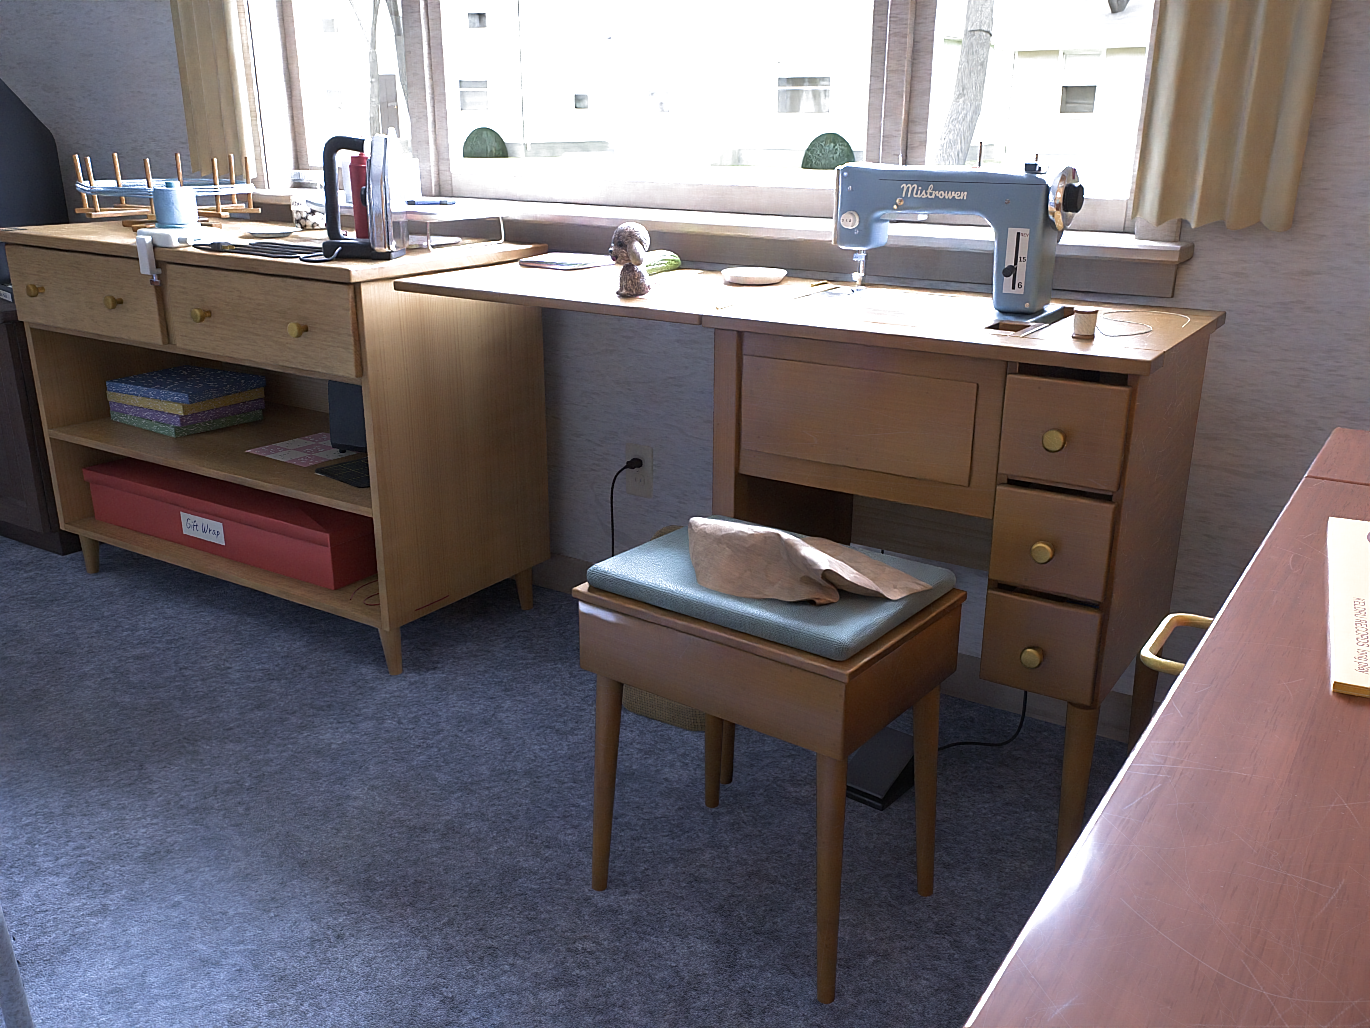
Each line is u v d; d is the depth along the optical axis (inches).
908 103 83.73
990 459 61.87
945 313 68.70
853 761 77.41
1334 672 26.28
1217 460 75.51
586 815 74.12
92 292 97.04
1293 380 72.02
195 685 90.72
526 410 98.03
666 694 59.48
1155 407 60.92
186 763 79.96
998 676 64.12
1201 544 77.39
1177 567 78.59
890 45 82.61
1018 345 59.00
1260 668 27.00
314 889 67.11
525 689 90.21
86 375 109.58
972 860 69.96
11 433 112.70
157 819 73.71
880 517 84.35
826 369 65.44
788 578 57.67
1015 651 63.20
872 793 75.03
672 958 61.72
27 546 119.25
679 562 61.61
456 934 63.46
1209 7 68.30
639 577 59.60
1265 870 19.83
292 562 97.14
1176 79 69.20
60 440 108.66
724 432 69.87
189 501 102.12
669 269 86.11
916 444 63.72
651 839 71.71
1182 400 66.35
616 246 73.18
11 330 108.21
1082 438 58.30
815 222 86.06
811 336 64.70
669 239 92.39
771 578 57.83
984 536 80.47
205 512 101.30
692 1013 58.01
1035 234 66.36
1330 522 35.89
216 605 105.31
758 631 55.19
